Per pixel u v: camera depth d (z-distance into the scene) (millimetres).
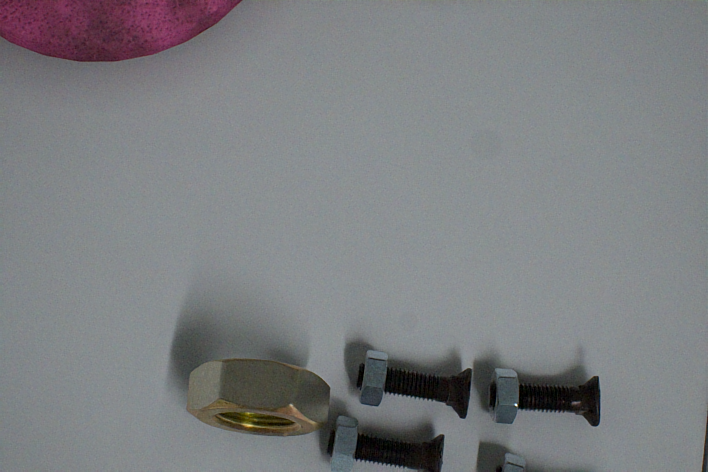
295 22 512
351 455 442
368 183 493
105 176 486
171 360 466
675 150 506
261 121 498
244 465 456
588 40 519
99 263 475
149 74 501
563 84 512
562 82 512
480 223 491
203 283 476
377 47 511
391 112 503
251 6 513
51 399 458
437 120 503
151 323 469
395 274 482
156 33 481
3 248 475
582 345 478
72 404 458
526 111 507
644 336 481
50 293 470
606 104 511
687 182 502
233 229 483
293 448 459
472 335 477
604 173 501
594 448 466
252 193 488
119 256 477
